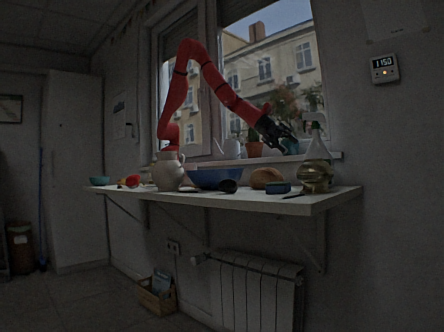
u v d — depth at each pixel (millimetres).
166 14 1864
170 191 1043
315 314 964
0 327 1199
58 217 2205
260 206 618
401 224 744
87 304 1666
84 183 2412
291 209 557
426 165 687
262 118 947
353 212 867
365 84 819
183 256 1611
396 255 751
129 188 1345
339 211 906
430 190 678
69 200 2294
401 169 745
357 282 846
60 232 2206
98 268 2420
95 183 1655
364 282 827
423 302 671
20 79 2408
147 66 2034
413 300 696
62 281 2034
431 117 669
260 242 1173
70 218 2288
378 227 800
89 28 2350
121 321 1476
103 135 2597
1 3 1622
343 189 757
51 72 2178
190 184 1349
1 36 2104
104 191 1377
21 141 2433
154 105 1971
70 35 2414
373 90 800
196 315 1519
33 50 2495
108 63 2527
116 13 2167
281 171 1087
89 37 2531
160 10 1800
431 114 668
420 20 656
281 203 575
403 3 686
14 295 1650
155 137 1963
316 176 692
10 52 2305
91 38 2570
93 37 2556
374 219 811
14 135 2377
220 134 1489
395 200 760
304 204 534
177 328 1423
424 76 673
